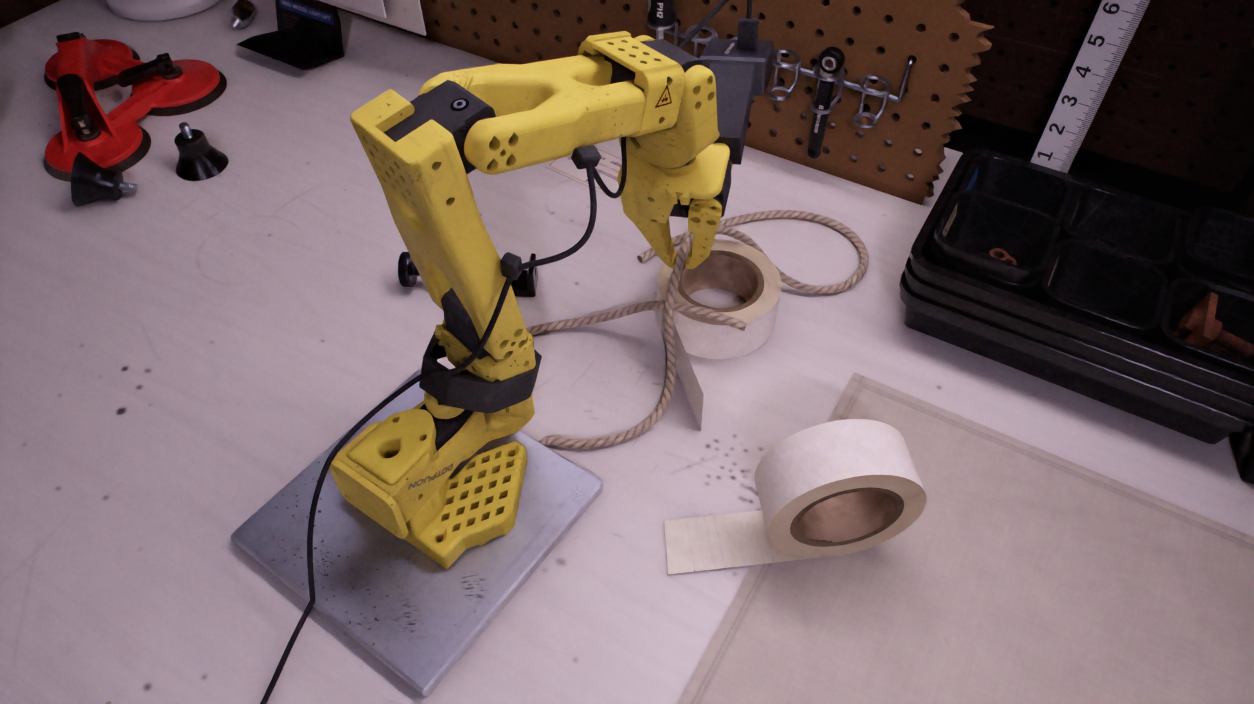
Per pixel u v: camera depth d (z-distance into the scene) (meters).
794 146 0.754
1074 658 0.472
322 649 0.472
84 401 0.582
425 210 0.364
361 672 0.464
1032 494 0.541
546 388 0.594
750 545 0.515
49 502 0.530
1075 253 0.588
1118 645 0.477
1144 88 0.686
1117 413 0.585
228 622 0.481
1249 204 0.710
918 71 0.650
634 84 0.420
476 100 0.368
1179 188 0.817
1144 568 0.508
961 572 0.505
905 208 0.726
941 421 0.578
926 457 0.558
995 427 0.576
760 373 0.605
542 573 0.503
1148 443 0.569
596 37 0.433
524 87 0.404
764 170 0.758
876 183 0.737
